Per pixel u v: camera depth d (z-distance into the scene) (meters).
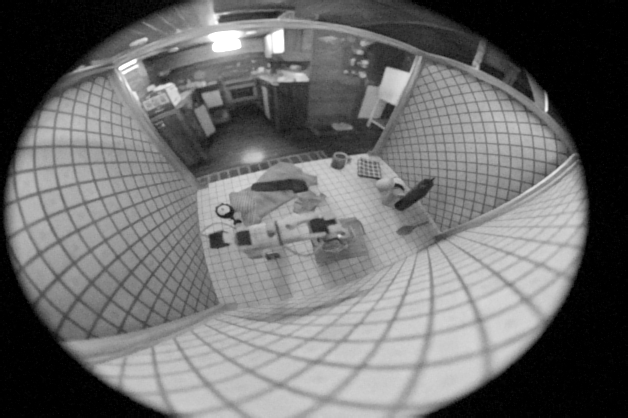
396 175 0.707
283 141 2.088
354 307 0.204
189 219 0.500
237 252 0.517
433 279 0.178
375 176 0.671
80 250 0.094
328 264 0.500
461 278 0.127
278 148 2.002
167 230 0.351
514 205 0.204
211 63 1.385
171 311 0.215
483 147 0.258
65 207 0.081
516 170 0.177
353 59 1.048
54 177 0.057
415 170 0.588
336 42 0.812
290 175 0.644
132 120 0.233
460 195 0.416
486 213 0.319
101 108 0.112
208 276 0.457
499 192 0.259
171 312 0.213
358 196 0.637
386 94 1.568
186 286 0.319
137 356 0.052
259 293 0.448
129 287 0.157
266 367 0.075
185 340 0.141
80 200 0.112
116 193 0.200
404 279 0.252
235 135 2.203
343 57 1.065
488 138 0.225
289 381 0.051
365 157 0.765
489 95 0.123
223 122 2.338
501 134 0.174
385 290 0.235
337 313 0.200
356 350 0.082
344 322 0.156
